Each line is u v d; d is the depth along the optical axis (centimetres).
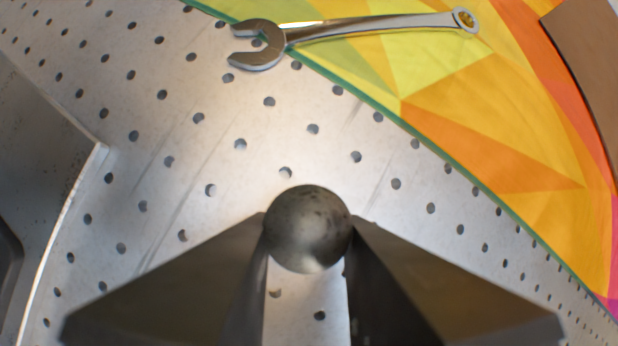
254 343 6.8
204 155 13.3
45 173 10.6
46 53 12.5
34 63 12.3
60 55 12.7
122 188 12.5
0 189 10.0
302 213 9.0
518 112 16.6
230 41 14.2
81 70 12.8
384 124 14.8
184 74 13.7
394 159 14.6
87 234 11.9
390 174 14.5
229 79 14.8
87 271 11.6
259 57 13.6
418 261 6.4
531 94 17.2
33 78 12.2
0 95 10.5
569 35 19.1
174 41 13.8
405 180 14.6
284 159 13.8
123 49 13.3
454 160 15.1
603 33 20.6
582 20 20.0
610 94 19.0
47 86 12.3
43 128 10.9
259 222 10.0
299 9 15.0
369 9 15.7
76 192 11.1
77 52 12.9
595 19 20.7
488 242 15.0
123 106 13.0
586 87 18.4
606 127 18.2
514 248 15.2
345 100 14.7
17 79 10.8
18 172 10.3
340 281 13.5
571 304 15.8
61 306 11.0
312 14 15.1
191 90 13.6
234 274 5.5
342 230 9.3
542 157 16.5
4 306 8.7
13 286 9.3
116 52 13.3
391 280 5.6
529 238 15.6
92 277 11.6
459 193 15.0
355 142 14.4
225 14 14.3
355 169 14.3
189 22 14.1
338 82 14.7
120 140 12.8
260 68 13.9
